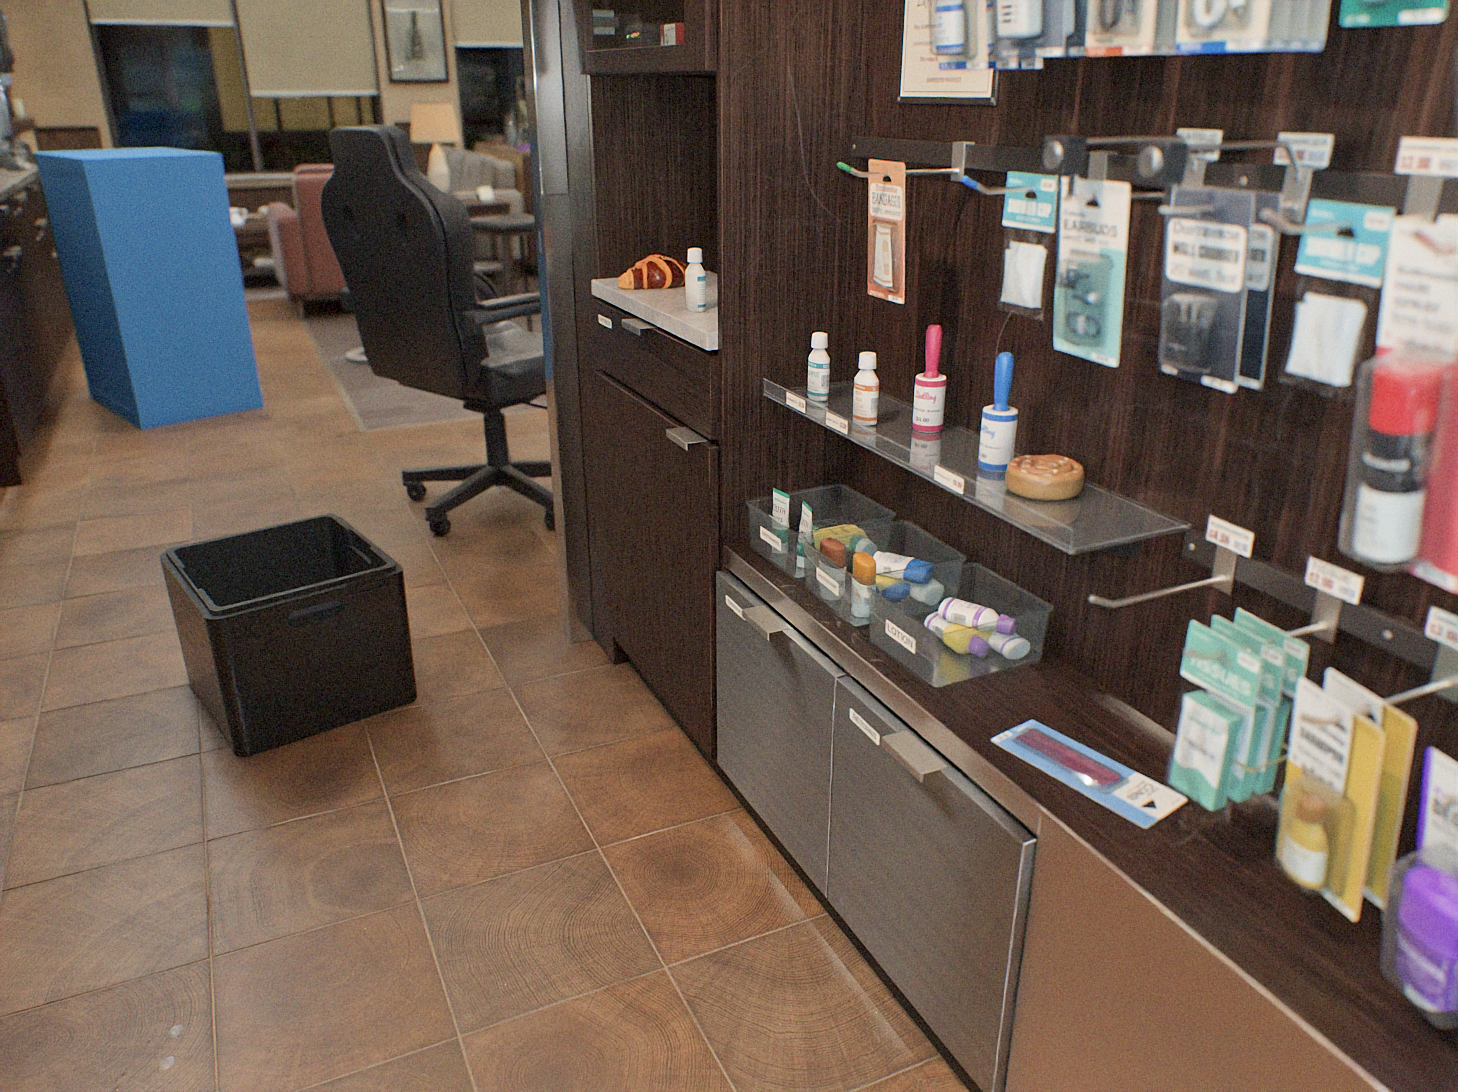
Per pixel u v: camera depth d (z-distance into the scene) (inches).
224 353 178.93
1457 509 32.53
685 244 90.15
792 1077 59.93
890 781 57.16
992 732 52.44
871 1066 60.59
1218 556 46.79
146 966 67.66
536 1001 64.97
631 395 83.57
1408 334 32.58
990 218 58.31
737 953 68.51
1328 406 42.20
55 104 313.63
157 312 170.37
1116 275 42.98
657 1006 64.59
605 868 76.00
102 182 160.43
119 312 166.75
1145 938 42.30
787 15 63.09
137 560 125.79
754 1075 60.06
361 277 124.83
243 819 81.21
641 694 97.72
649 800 83.22
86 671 101.89
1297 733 38.65
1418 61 37.04
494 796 83.75
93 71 314.63
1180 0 37.96
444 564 124.46
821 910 72.06
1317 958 38.83
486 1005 64.70
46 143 315.72
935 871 54.53
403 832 79.74
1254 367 40.96
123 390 175.13
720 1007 64.50
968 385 62.43
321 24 336.98
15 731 92.42
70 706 96.13
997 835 49.11
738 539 74.28
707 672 78.42
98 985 66.24
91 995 65.51
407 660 94.75
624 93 83.86
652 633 88.26
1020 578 61.05
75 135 317.92
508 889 74.04
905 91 62.81
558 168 90.38
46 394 177.54
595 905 72.57
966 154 57.64
